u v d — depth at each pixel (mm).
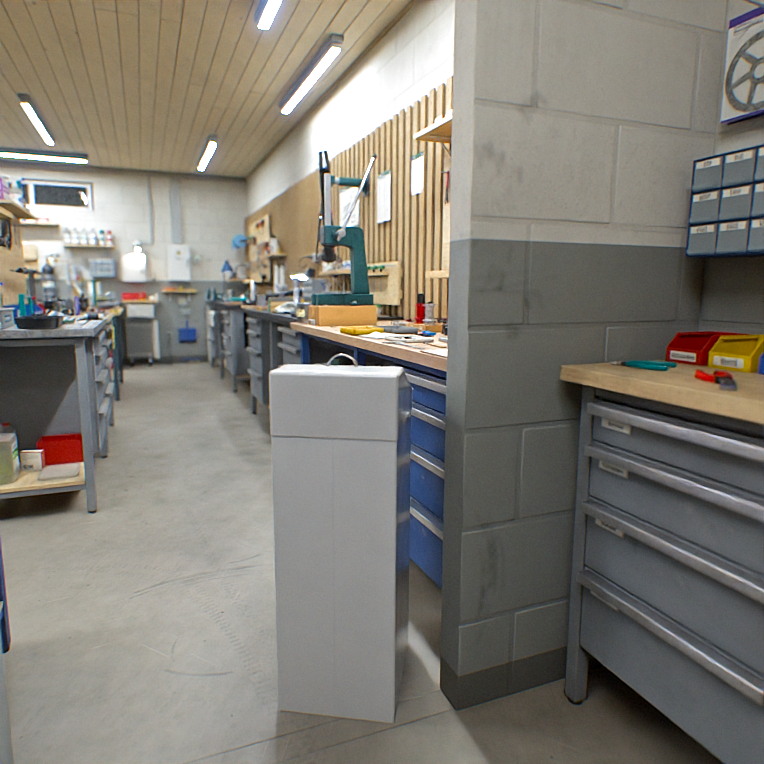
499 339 1386
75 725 1446
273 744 1389
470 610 1469
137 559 2334
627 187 1466
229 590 2097
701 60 1497
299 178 5737
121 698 1542
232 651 1744
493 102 1293
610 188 1446
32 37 3765
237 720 1465
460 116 1328
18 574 2208
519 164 1338
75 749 1371
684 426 1131
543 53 1320
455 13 1324
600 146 1416
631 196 1474
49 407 3117
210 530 2616
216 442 4114
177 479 3313
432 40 3080
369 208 3935
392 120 3609
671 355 1501
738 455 1054
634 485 1286
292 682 1482
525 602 1534
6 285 3668
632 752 1369
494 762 1338
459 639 1470
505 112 1305
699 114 1520
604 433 1362
